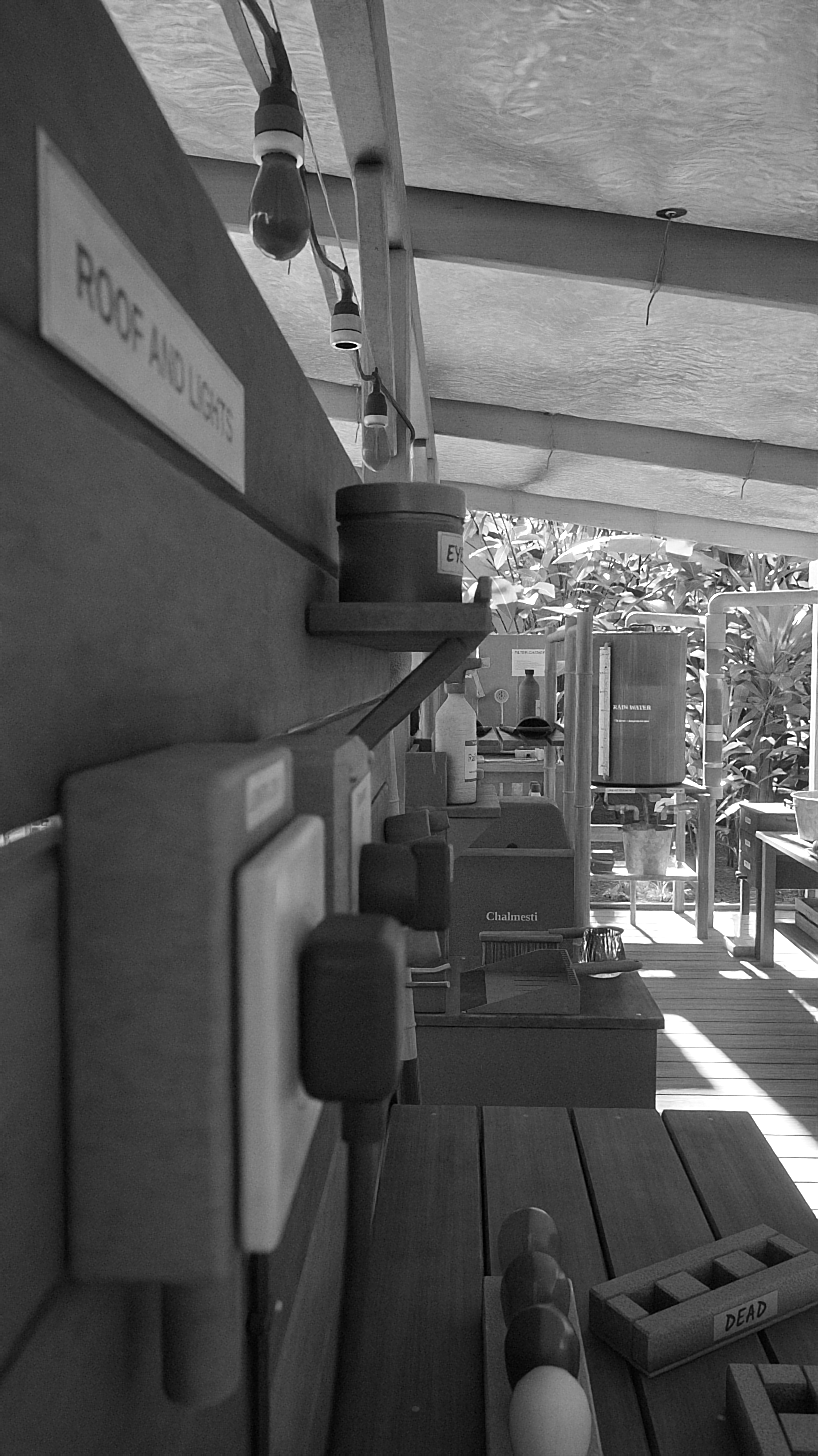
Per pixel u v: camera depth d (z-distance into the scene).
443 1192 1.076
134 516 0.277
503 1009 1.818
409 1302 0.890
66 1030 0.225
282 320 3.183
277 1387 0.502
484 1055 1.816
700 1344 0.818
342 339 1.335
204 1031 0.223
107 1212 0.226
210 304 0.359
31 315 0.211
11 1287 0.202
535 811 2.846
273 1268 0.488
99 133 0.249
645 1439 0.735
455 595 0.634
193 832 0.221
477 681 1.829
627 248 2.361
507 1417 0.705
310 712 0.601
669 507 5.769
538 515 6.098
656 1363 0.796
